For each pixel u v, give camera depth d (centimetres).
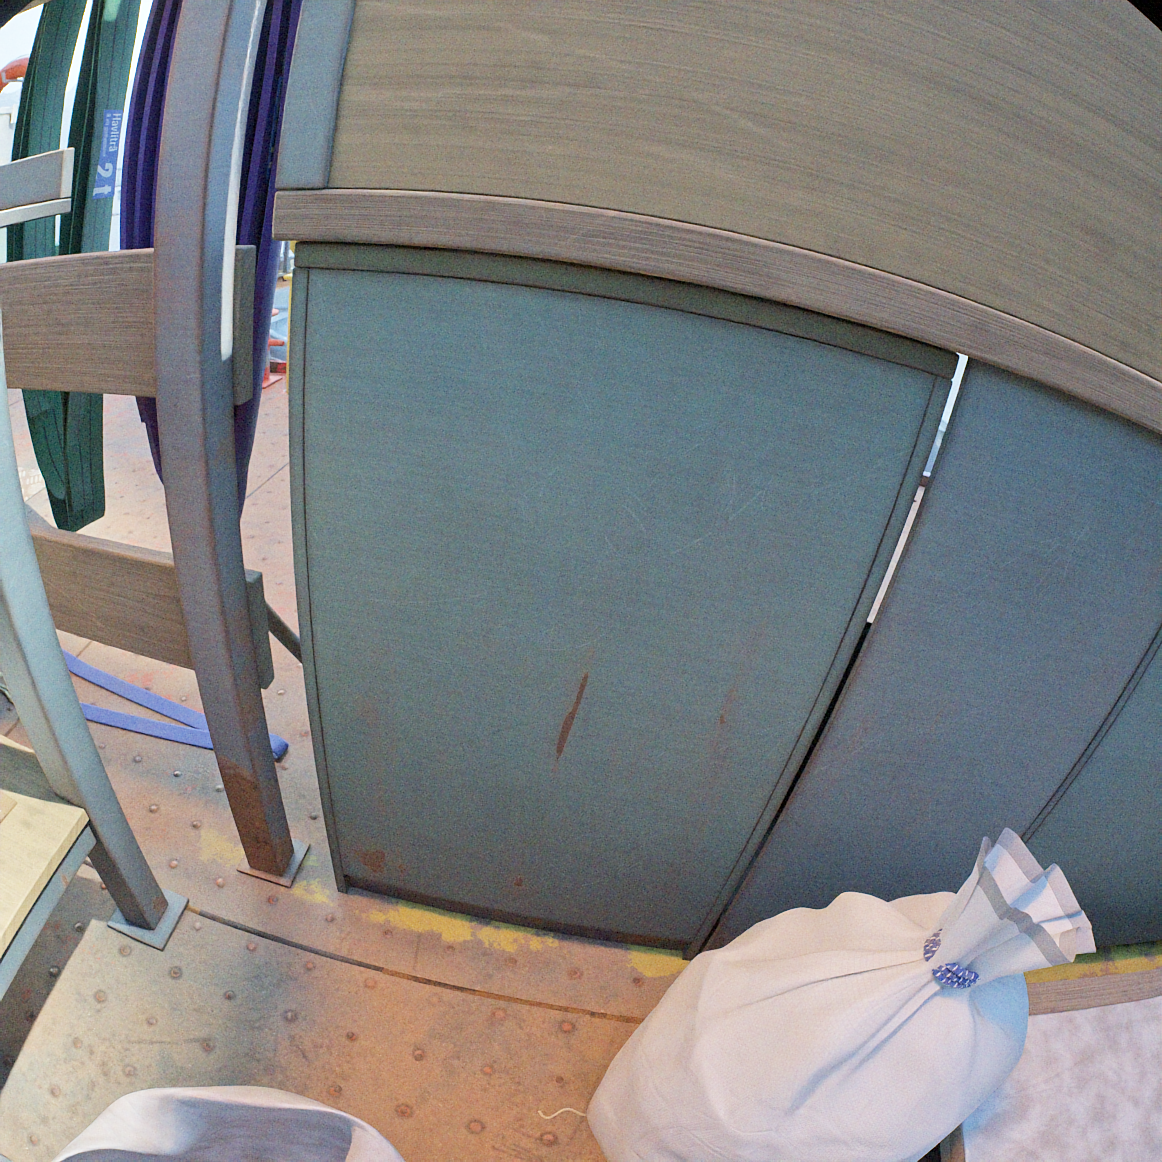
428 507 53.2
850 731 58.9
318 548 56.3
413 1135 58.3
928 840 65.7
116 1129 28.7
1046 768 59.1
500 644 59.2
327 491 53.4
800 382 44.8
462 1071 66.4
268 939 75.9
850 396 44.8
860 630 54.4
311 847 89.6
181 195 40.4
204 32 33.0
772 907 73.8
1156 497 43.4
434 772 68.7
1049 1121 48.8
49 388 55.2
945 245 37.0
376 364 47.6
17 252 52.5
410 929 81.8
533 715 62.9
